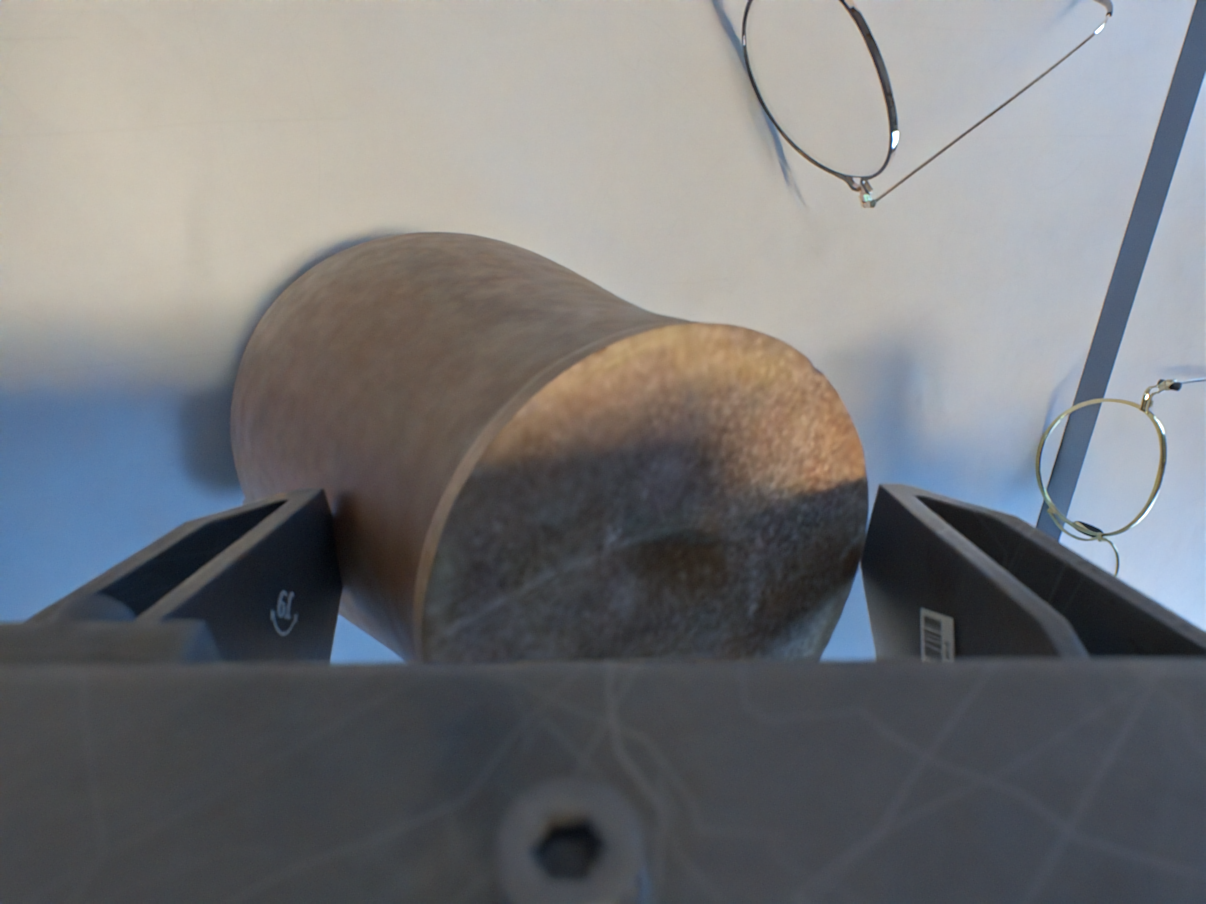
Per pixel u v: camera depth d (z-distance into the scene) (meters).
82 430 0.144
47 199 0.133
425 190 0.165
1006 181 0.258
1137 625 0.079
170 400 0.150
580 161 0.181
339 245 0.159
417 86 0.159
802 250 0.221
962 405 0.276
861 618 0.277
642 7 0.179
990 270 0.265
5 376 0.136
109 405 0.145
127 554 0.153
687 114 0.192
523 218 0.177
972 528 0.091
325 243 0.157
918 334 0.255
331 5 0.147
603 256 0.190
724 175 0.202
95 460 0.146
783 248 0.217
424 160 0.163
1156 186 0.303
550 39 0.170
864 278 0.236
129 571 0.083
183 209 0.144
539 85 0.171
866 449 0.256
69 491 0.146
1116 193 0.291
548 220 0.180
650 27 0.181
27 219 0.133
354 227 0.159
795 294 0.224
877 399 0.253
